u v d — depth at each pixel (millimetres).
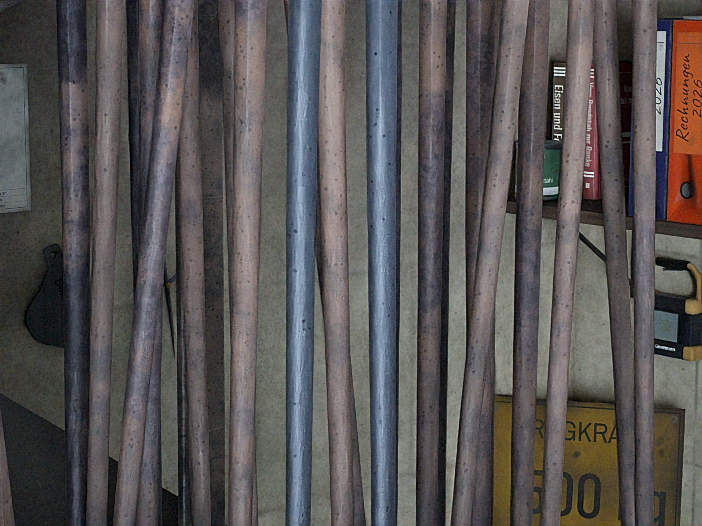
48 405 2659
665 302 3219
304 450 747
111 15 823
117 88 829
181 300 999
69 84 855
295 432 745
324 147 783
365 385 3088
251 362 768
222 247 1013
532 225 950
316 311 2992
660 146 2875
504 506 3274
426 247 957
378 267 764
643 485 935
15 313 2602
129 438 775
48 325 2623
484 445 949
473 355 891
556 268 877
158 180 769
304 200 733
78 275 869
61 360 2664
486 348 892
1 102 2537
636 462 935
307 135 730
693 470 3263
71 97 856
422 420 971
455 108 3153
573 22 861
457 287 3211
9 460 1055
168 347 2794
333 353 800
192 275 871
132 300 2738
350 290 3037
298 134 729
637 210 907
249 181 756
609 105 927
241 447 772
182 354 1003
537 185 947
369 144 757
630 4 3261
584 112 866
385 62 748
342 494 811
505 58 881
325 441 3041
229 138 833
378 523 784
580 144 867
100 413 846
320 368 3013
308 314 740
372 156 756
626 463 978
